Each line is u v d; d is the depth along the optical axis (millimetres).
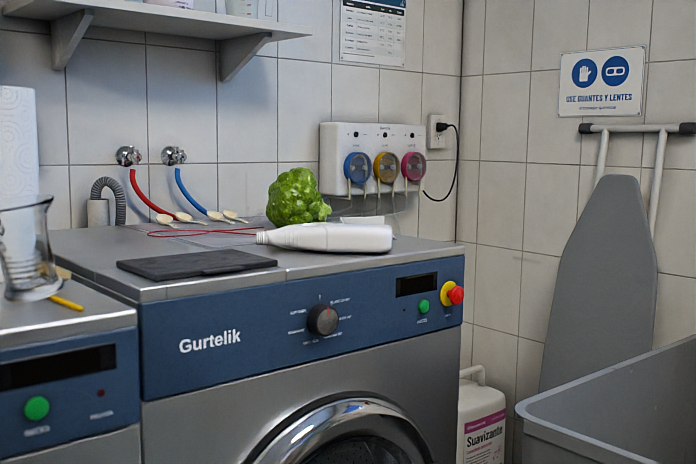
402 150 2235
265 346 1128
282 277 1135
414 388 1379
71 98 1646
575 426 1431
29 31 1570
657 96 1979
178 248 1330
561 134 2224
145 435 1012
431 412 1420
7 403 773
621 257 1963
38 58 1589
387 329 1305
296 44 2042
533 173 2315
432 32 2401
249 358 1110
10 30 1546
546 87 2253
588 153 2157
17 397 780
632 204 1949
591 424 1472
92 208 1646
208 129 1887
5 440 776
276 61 2003
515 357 2429
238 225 1679
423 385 1395
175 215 1710
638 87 2016
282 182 1571
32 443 796
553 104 2238
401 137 2225
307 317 1178
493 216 2456
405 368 1355
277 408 1163
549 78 2242
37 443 800
